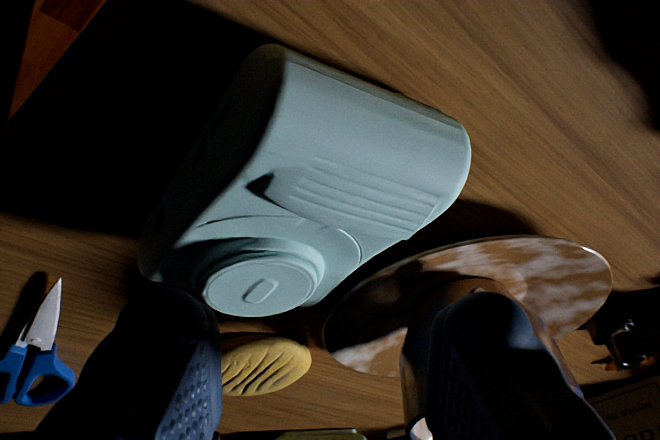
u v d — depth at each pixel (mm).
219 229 207
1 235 246
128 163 223
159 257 221
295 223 206
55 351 319
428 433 316
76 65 193
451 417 125
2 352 317
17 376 332
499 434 100
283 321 338
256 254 214
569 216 291
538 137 242
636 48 211
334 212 191
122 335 120
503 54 205
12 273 268
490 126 233
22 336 305
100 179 228
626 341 364
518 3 190
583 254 285
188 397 113
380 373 370
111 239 258
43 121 203
